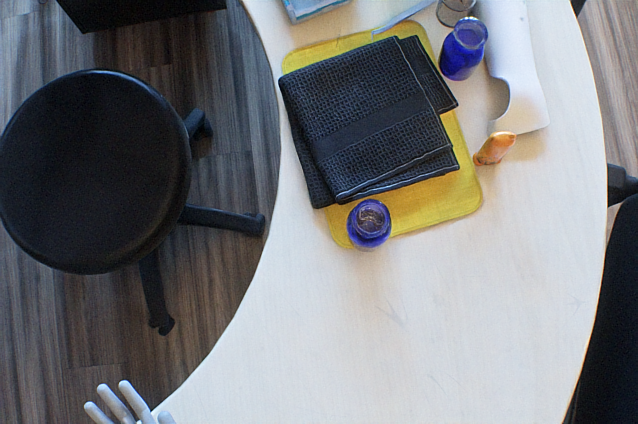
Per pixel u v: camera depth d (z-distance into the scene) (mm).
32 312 1685
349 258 937
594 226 932
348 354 918
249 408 912
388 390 910
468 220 939
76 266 1178
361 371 915
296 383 915
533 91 928
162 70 1766
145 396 1647
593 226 933
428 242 937
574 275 924
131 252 1182
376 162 935
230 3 1788
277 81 976
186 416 913
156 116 1208
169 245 1699
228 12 1784
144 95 1215
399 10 987
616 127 1708
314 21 988
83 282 1692
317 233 943
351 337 922
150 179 1191
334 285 932
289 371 918
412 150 936
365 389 911
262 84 1751
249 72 1757
